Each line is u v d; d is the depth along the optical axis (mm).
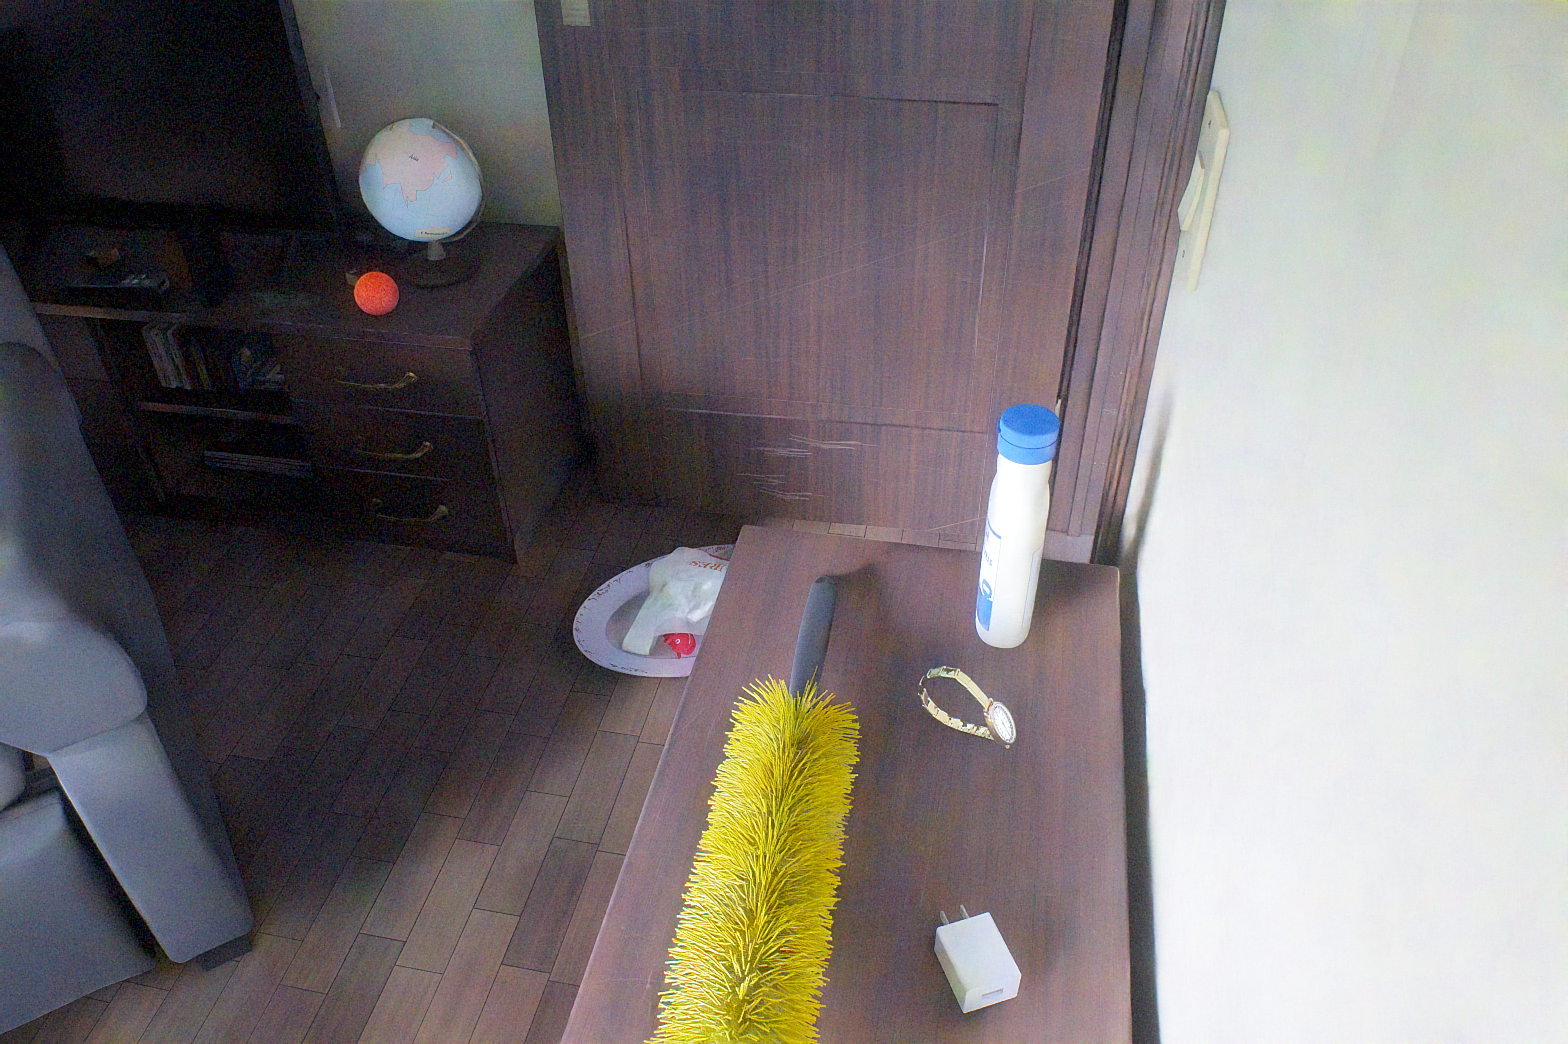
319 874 1686
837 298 1991
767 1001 598
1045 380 2023
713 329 2065
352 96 2132
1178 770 707
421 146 1876
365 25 2044
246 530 2305
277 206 2036
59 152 2050
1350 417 446
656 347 2112
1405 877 342
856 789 793
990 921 685
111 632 1206
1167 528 850
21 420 1415
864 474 2205
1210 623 664
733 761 773
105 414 2152
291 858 1708
